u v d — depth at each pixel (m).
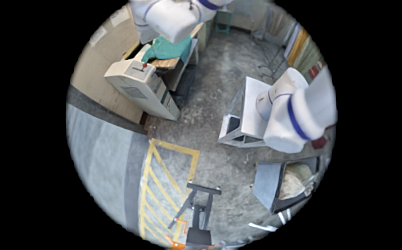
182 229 0.794
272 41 2.438
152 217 0.854
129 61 0.481
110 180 1.020
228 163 1.192
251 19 1.884
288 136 0.192
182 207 0.862
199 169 1.175
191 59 1.604
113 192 0.935
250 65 1.792
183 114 1.432
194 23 0.162
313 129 0.118
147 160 1.206
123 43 0.569
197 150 1.261
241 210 0.915
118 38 0.476
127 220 0.718
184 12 0.134
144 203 0.948
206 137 1.318
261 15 1.560
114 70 0.468
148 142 1.296
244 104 0.517
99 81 0.482
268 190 0.613
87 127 1.365
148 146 1.276
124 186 1.020
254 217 0.825
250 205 0.933
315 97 0.100
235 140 1.143
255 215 0.840
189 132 1.344
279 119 0.230
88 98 0.403
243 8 1.550
